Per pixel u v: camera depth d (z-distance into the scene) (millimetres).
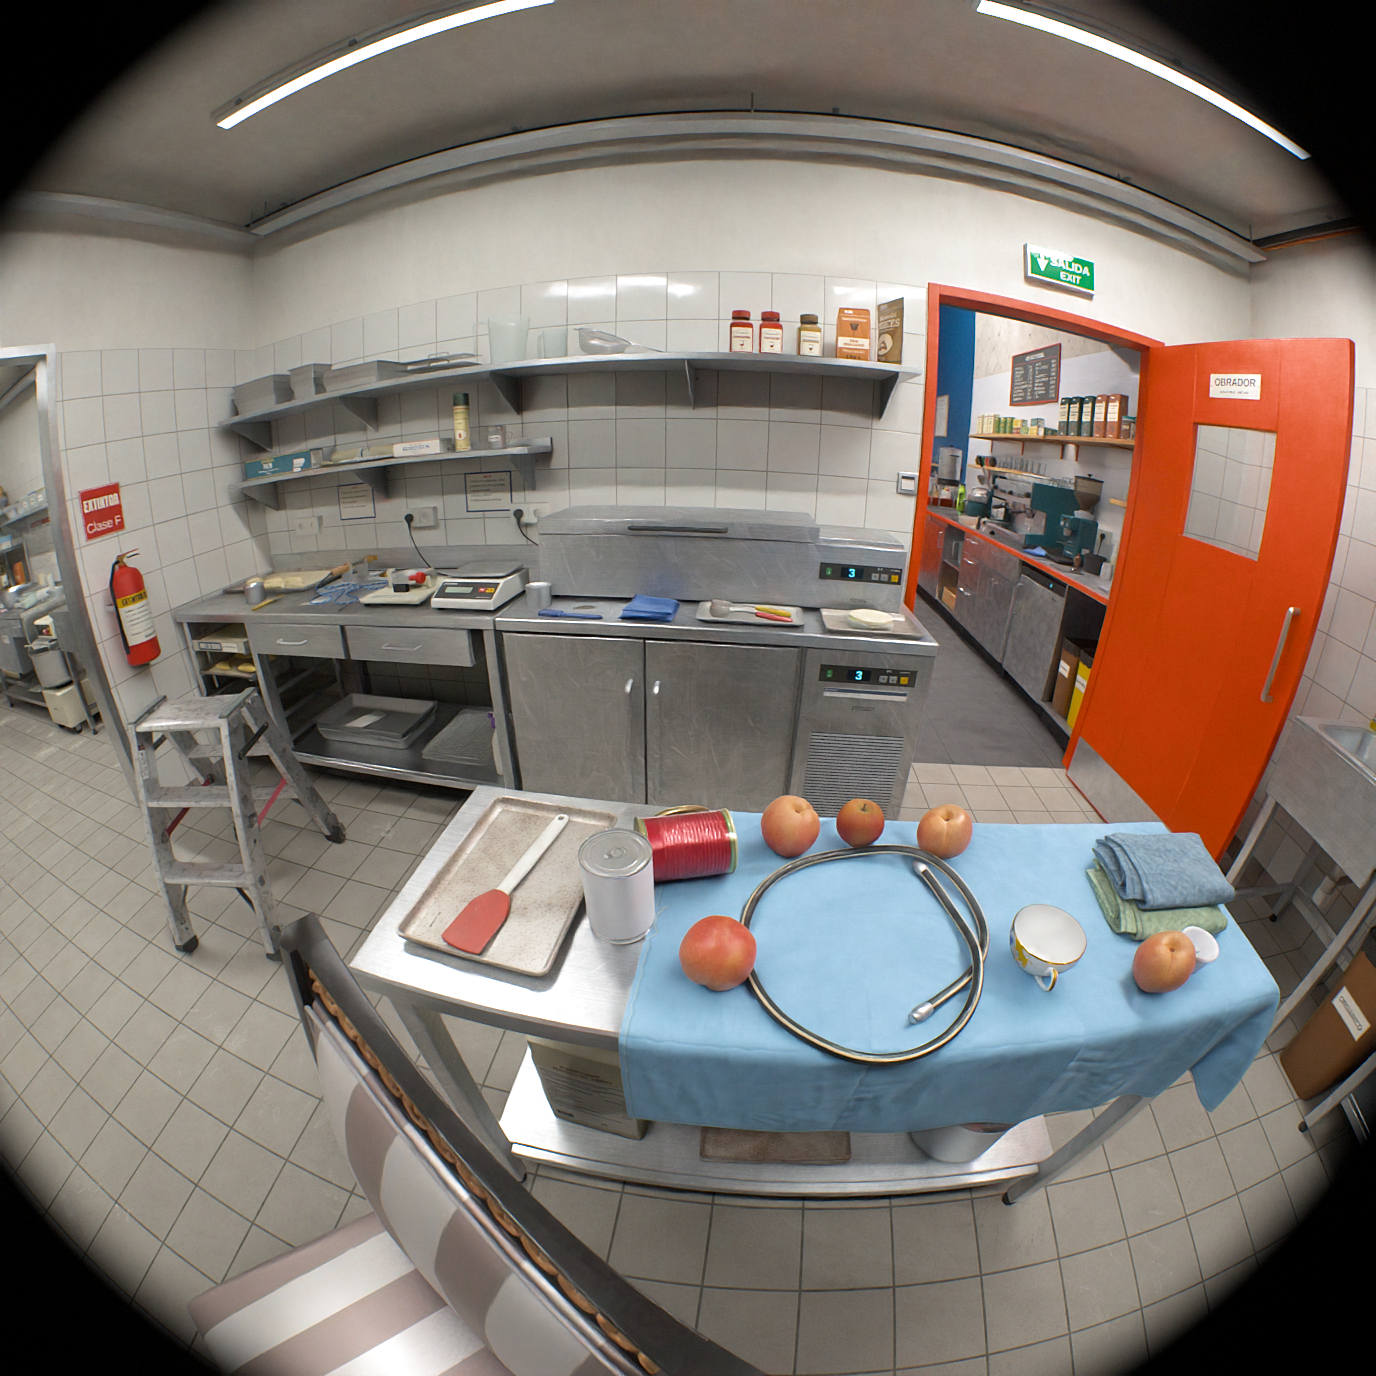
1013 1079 464
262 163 1228
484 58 989
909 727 1673
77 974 1079
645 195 1670
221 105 777
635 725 1802
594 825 802
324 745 2256
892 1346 537
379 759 2177
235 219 1590
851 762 1749
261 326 2009
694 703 1741
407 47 843
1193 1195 609
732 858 671
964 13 650
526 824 798
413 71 975
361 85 970
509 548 2338
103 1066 845
